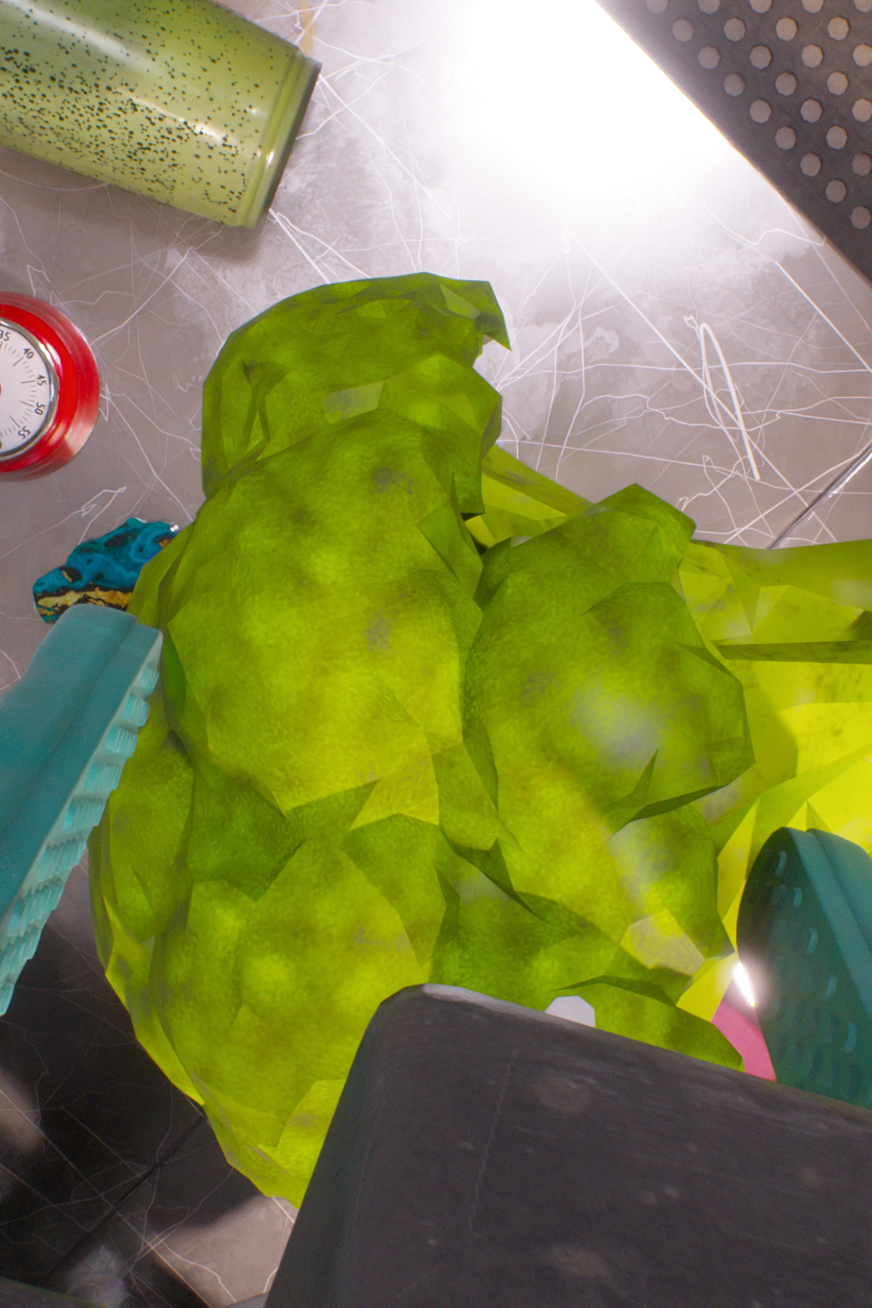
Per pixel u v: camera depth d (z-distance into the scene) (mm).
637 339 566
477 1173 51
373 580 164
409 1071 56
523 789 160
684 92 550
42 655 156
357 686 163
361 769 164
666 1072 61
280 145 494
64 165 512
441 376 187
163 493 576
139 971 198
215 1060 166
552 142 553
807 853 170
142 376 568
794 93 1400
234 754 168
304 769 164
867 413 571
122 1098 621
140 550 574
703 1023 165
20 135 497
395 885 161
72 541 579
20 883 117
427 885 164
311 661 163
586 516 172
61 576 575
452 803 167
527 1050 59
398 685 162
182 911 174
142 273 561
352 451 171
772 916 172
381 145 553
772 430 572
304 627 163
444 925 165
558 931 165
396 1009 60
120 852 187
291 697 162
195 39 485
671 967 166
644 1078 60
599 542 170
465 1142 53
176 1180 628
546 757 159
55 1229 632
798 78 1398
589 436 572
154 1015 194
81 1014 614
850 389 570
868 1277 53
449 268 561
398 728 164
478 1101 55
